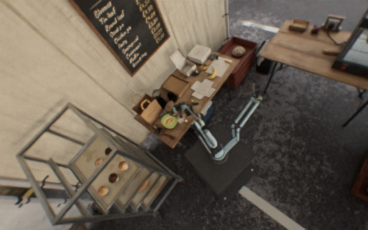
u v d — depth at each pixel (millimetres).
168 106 1814
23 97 1170
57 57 1218
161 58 2001
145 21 1541
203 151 1563
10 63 1041
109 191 1348
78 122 1566
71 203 936
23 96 1167
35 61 1130
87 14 1178
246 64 2474
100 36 1302
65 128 1502
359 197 1693
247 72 2677
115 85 1697
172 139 1706
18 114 1196
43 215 1753
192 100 1821
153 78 2033
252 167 2077
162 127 1795
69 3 1122
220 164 1475
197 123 1228
